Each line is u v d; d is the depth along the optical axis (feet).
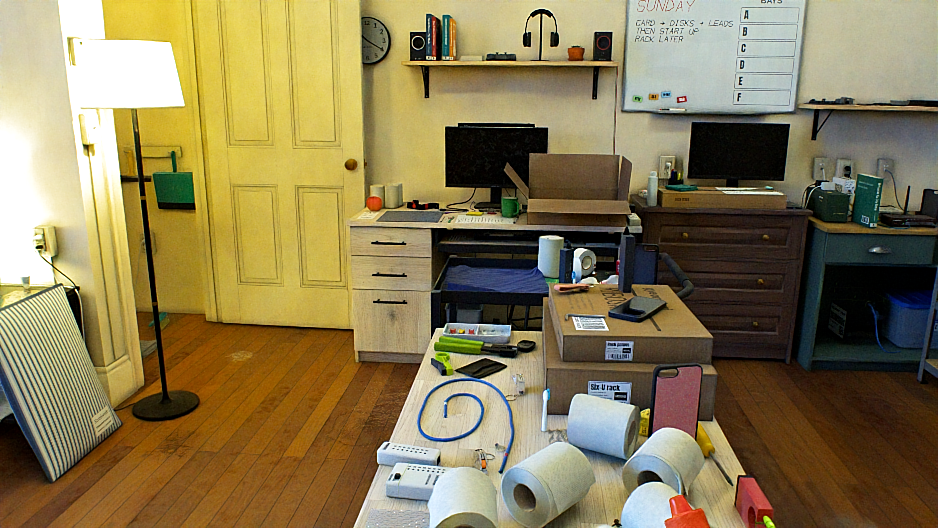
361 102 12.058
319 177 12.488
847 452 8.735
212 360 11.662
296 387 10.629
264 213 12.812
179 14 12.217
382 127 12.808
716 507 3.422
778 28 11.720
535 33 12.149
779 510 7.517
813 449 8.815
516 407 4.515
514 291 6.493
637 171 12.575
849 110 11.970
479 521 2.906
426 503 3.454
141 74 8.356
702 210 11.089
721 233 11.207
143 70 8.368
